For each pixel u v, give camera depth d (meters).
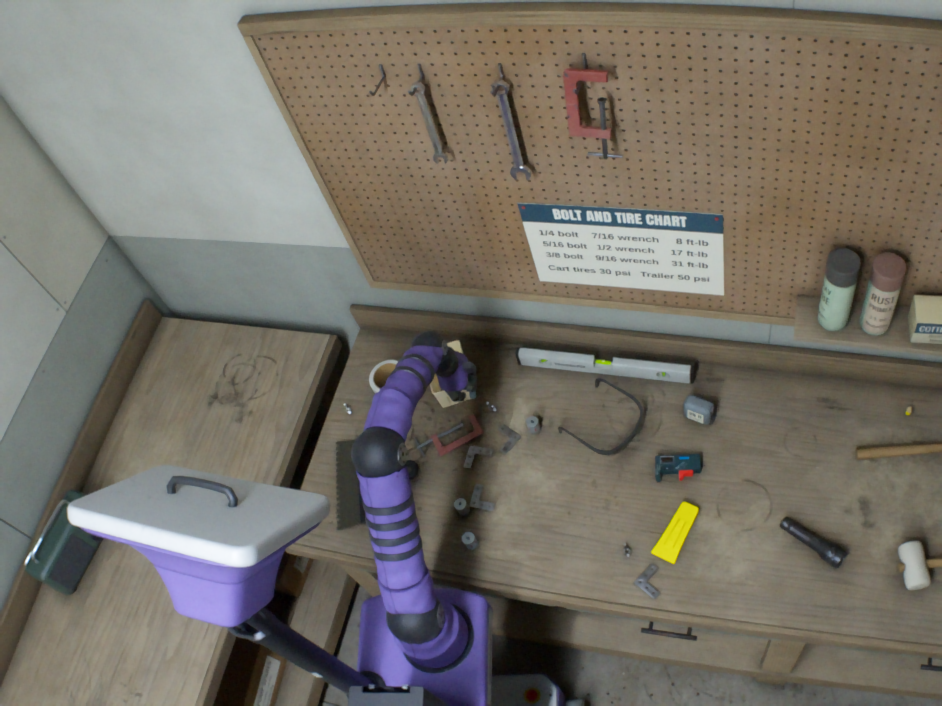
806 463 1.992
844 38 1.264
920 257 1.638
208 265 2.411
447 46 1.494
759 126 1.473
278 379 2.427
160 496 1.197
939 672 2.281
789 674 2.382
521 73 1.510
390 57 1.547
